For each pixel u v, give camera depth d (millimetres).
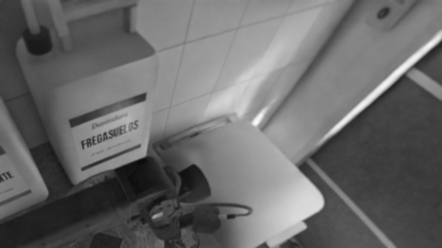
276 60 800
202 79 721
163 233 403
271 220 696
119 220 299
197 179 323
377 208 1055
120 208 272
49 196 570
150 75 381
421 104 782
